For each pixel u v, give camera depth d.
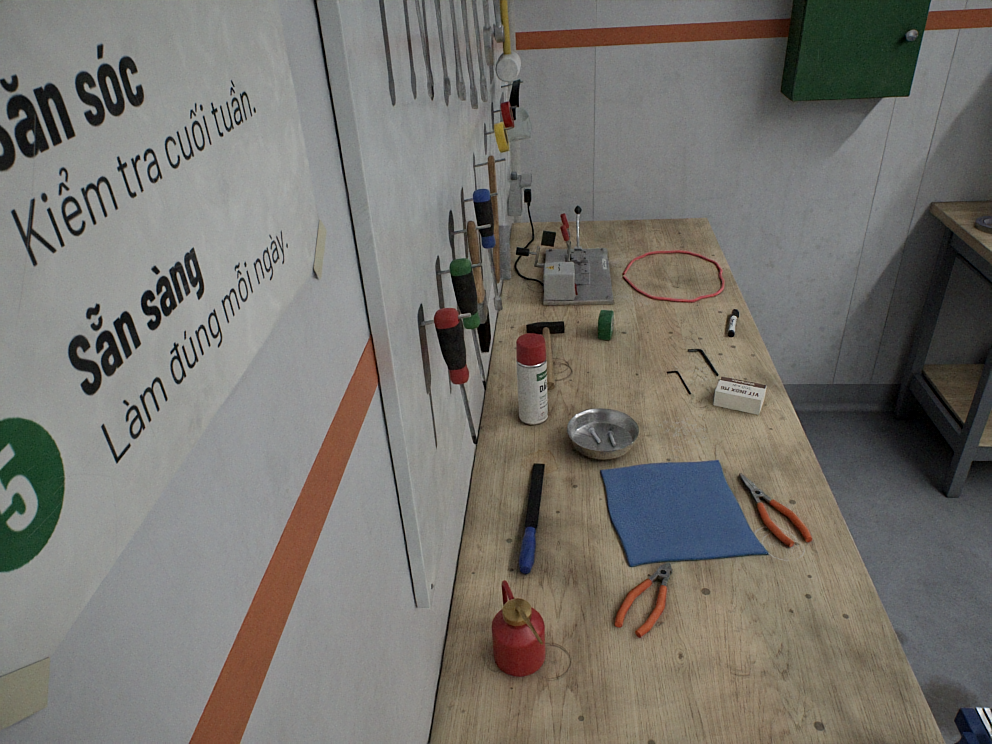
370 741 0.742
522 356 1.569
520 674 1.115
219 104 0.420
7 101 0.260
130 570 0.337
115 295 0.322
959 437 2.588
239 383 0.450
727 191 2.699
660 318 2.042
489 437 1.629
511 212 2.524
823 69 2.319
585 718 1.057
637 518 1.386
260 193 0.475
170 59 0.368
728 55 2.457
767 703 1.061
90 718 0.308
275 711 0.502
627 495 1.440
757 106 2.535
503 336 2.007
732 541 1.322
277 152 0.504
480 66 1.213
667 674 1.109
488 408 1.723
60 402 0.286
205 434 0.408
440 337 0.903
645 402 1.707
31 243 0.271
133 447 0.334
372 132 0.686
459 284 1.024
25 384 0.268
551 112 2.599
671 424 1.631
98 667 0.313
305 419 0.564
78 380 0.297
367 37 0.670
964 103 2.479
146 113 0.346
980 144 2.545
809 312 2.930
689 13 2.400
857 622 1.168
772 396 1.699
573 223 2.679
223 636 0.427
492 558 1.327
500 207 2.030
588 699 1.082
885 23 2.238
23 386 0.267
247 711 0.456
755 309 2.941
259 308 0.473
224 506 0.430
